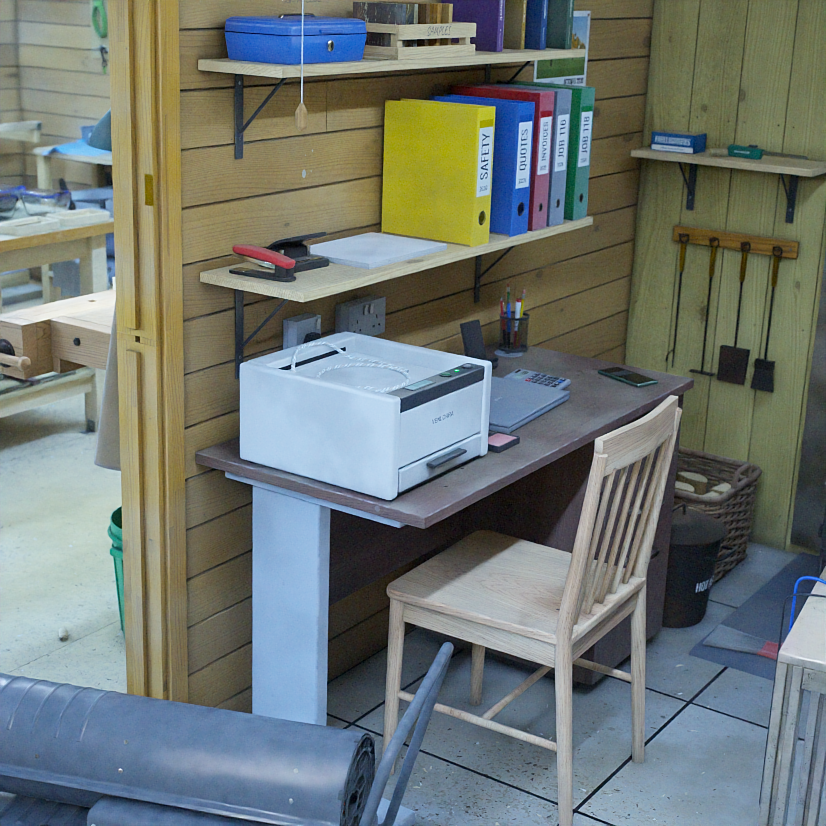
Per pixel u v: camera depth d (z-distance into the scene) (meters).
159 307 2.822
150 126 2.708
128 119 2.720
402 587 3.070
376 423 2.725
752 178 4.307
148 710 2.473
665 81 4.394
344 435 2.777
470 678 3.645
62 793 2.470
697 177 4.406
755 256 4.358
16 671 3.597
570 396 3.482
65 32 7.267
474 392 2.942
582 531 2.782
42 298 7.428
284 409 2.850
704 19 4.279
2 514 4.587
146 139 2.722
